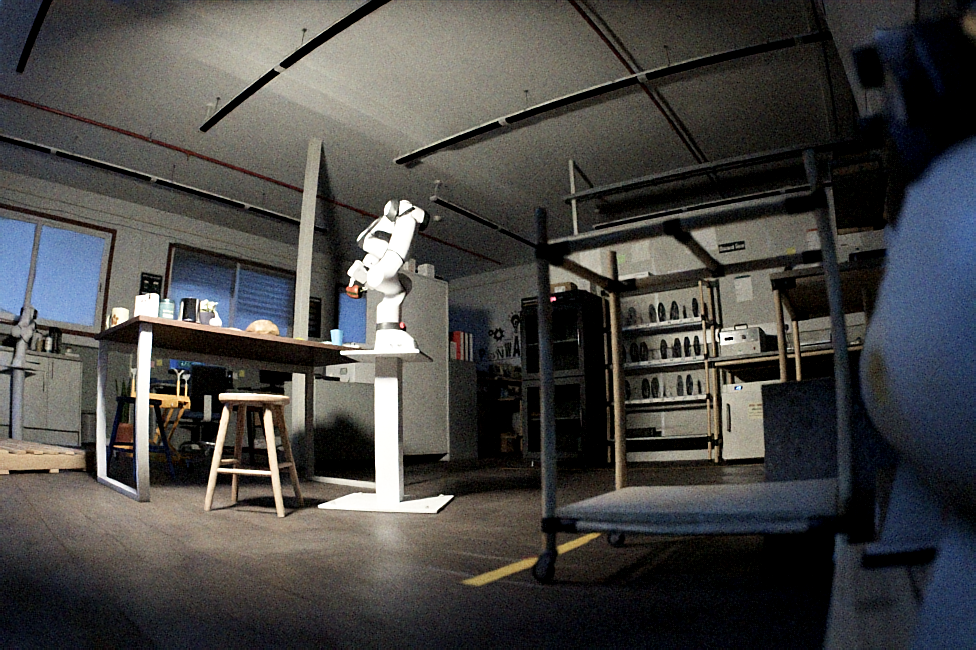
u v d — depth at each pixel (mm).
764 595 849
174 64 3464
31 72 3004
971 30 215
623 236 1108
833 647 376
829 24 2289
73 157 4098
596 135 5010
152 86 3677
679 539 1438
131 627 654
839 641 384
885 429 451
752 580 955
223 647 662
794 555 1077
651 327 4811
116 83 3511
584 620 855
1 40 2500
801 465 1216
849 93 3571
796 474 1223
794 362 3956
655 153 5321
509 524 1874
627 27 3419
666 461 4448
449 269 9473
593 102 4438
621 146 5209
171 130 4409
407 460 5746
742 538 1343
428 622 867
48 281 4909
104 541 1153
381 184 6036
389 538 1620
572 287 4926
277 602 917
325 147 5106
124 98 3745
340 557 1336
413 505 2272
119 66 3309
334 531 1695
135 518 1532
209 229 6810
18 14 2335
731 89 4062
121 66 3316
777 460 1254
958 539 257
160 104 3958
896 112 339
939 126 302
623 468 1447
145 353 1976
